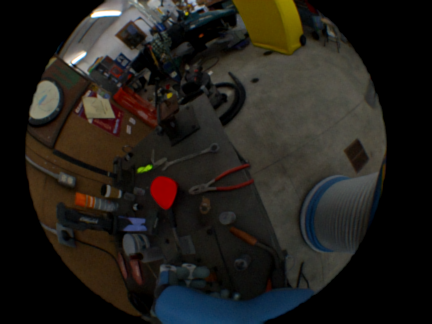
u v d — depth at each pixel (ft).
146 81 10.796
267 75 4.891
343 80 2.913
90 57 10.511
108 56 11.480
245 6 3.661
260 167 3.771
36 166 0.877
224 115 4.978
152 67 7.714
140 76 8.473
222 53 7.338
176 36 6.545
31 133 0.800
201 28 5.790
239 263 0.783
